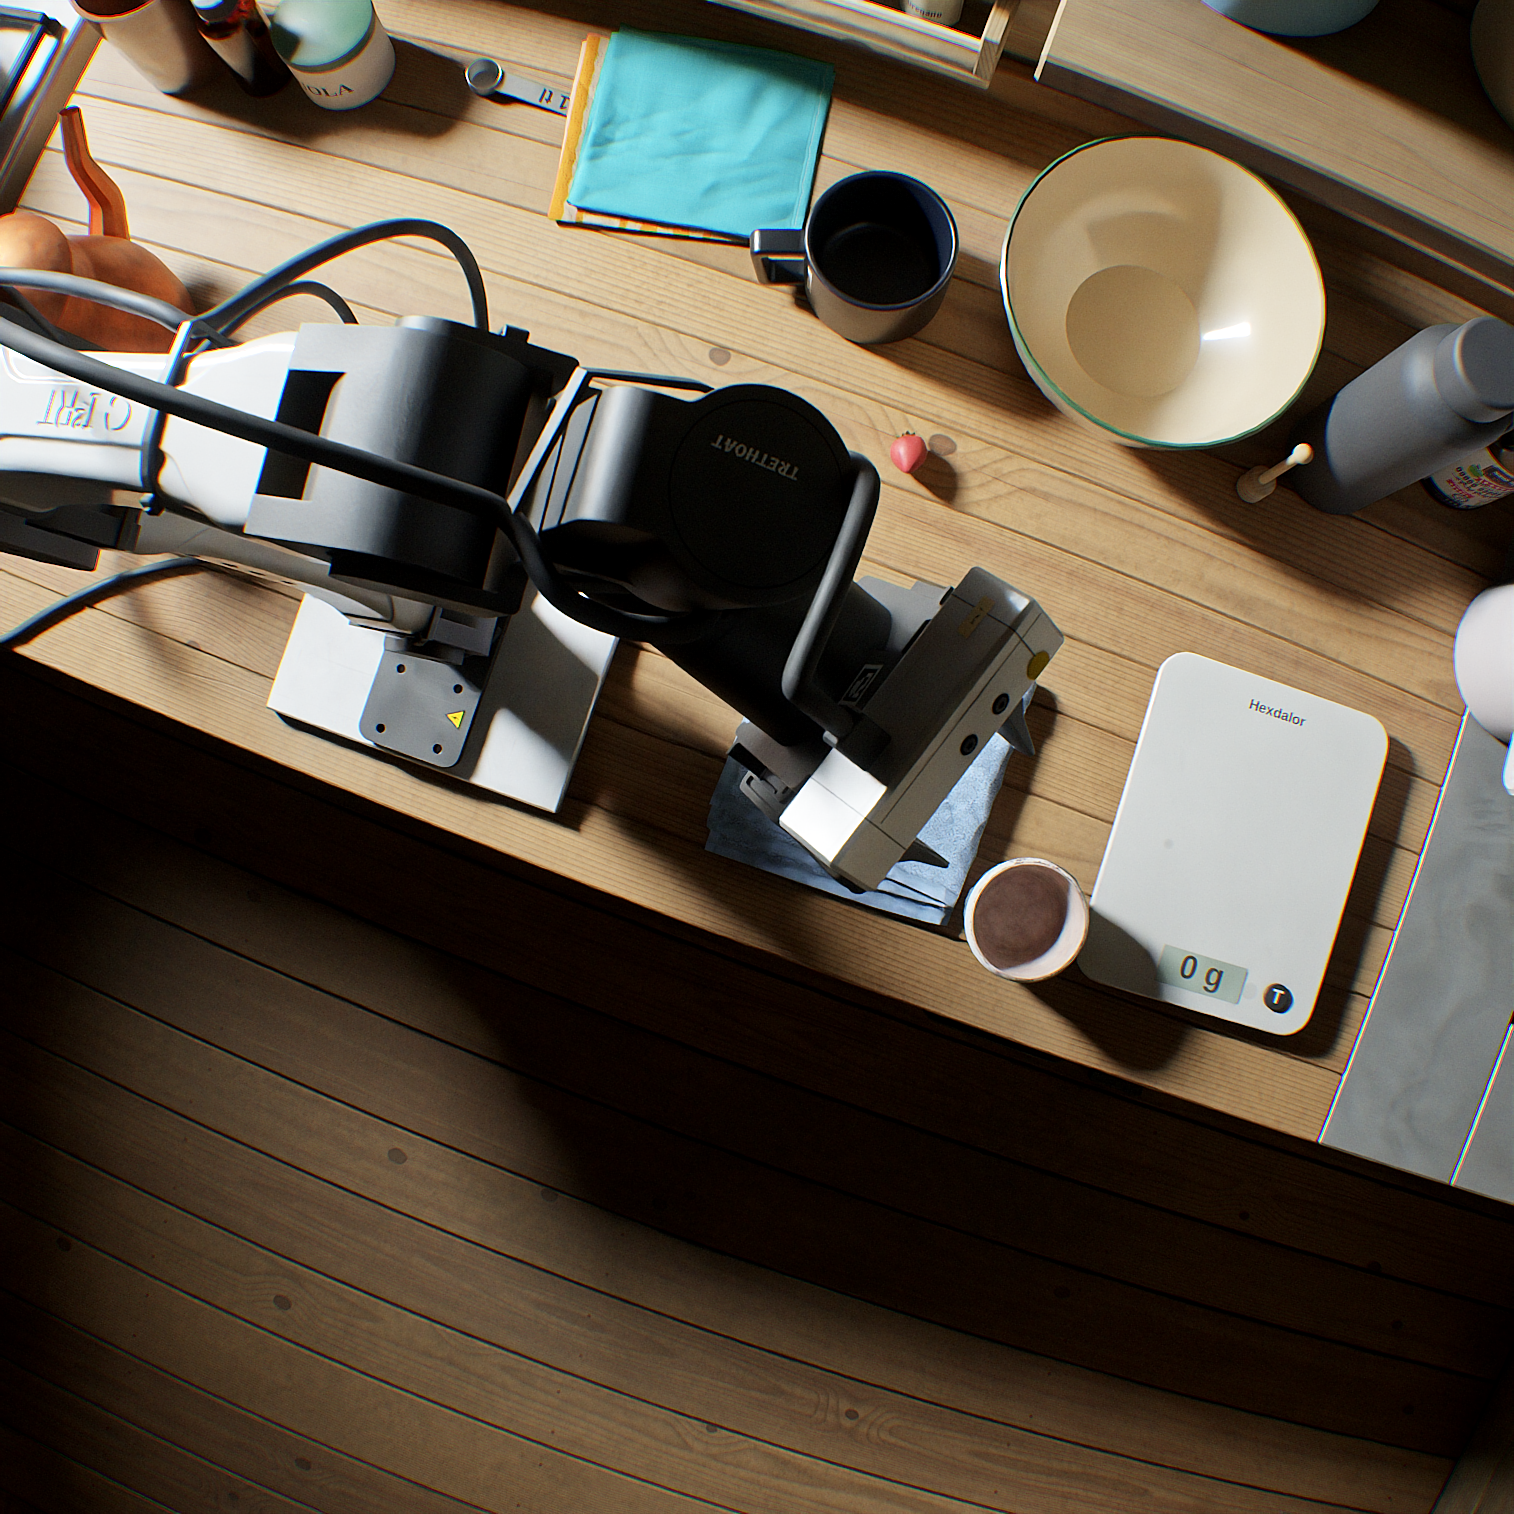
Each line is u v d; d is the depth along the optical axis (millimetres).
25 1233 1765
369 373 385
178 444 410
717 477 350
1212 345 896
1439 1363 1748
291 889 1785
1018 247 846
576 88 910
